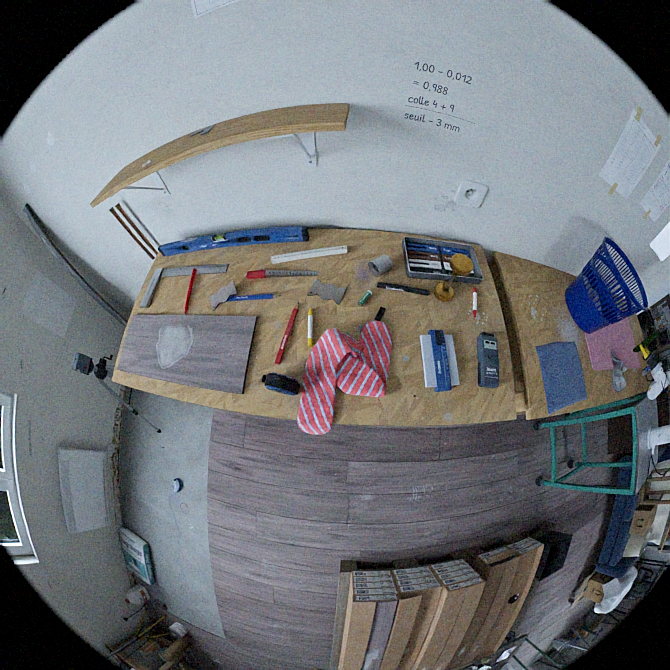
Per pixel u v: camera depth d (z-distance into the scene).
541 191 0.401
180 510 1.033
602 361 0.513
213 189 0.523
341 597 0.742
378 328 0.542
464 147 0.371
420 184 0.506
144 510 0.983
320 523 1.055
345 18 0.110
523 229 0.557
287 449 1.222
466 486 1.103
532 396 0.496
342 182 0.529
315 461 1.197
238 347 0.529
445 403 0.484
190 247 0.650
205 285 0.612
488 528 0.969
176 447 1.205
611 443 0.984
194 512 1.041
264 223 0.677
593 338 0.549
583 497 0.896
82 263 0.707
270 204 0.602
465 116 0.292
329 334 0.513
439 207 0.569
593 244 0.474
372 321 0.544
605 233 0.399
